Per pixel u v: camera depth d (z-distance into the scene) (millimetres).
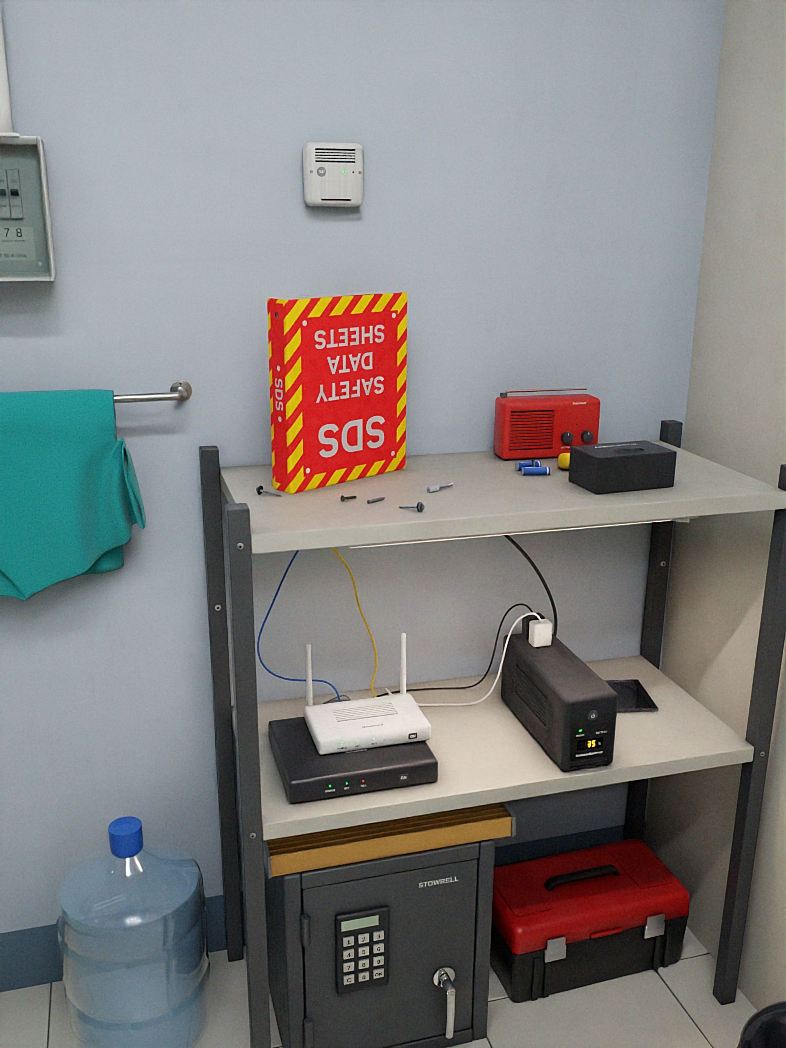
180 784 1961
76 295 1642
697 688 2068
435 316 1822
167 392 1730
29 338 1642
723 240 1861
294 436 1588
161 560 1816
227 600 1874
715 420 1931
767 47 1699
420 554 1957
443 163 1744
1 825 1882
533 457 1845
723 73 1822
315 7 1613
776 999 1888
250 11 1589
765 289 1755
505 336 1871
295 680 1900
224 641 1854
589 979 2005
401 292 1676
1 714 1818
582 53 1754
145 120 1594
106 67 1556
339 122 1676
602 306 1908
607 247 1875
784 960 1854
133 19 1547
